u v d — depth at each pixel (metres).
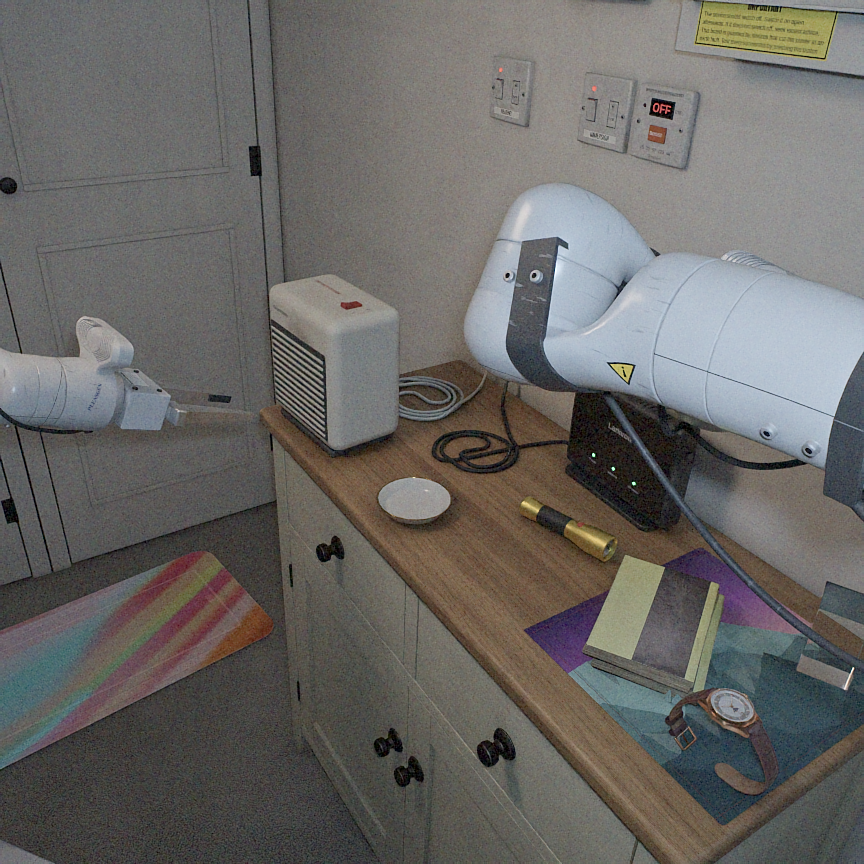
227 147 1.888
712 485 1.056
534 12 1.115
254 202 1.982
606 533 0.986
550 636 0.877
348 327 1.072
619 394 1.049
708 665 0.825
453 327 1.488
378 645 1.148
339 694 1.382
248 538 2.281
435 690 1.022
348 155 1.662
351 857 1.484
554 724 0.778
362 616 1.174
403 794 1.215
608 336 0.360
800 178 0.849
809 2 0.681
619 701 0.803
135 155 1.785
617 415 0.433
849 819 0.958
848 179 0.807
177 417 0.874
